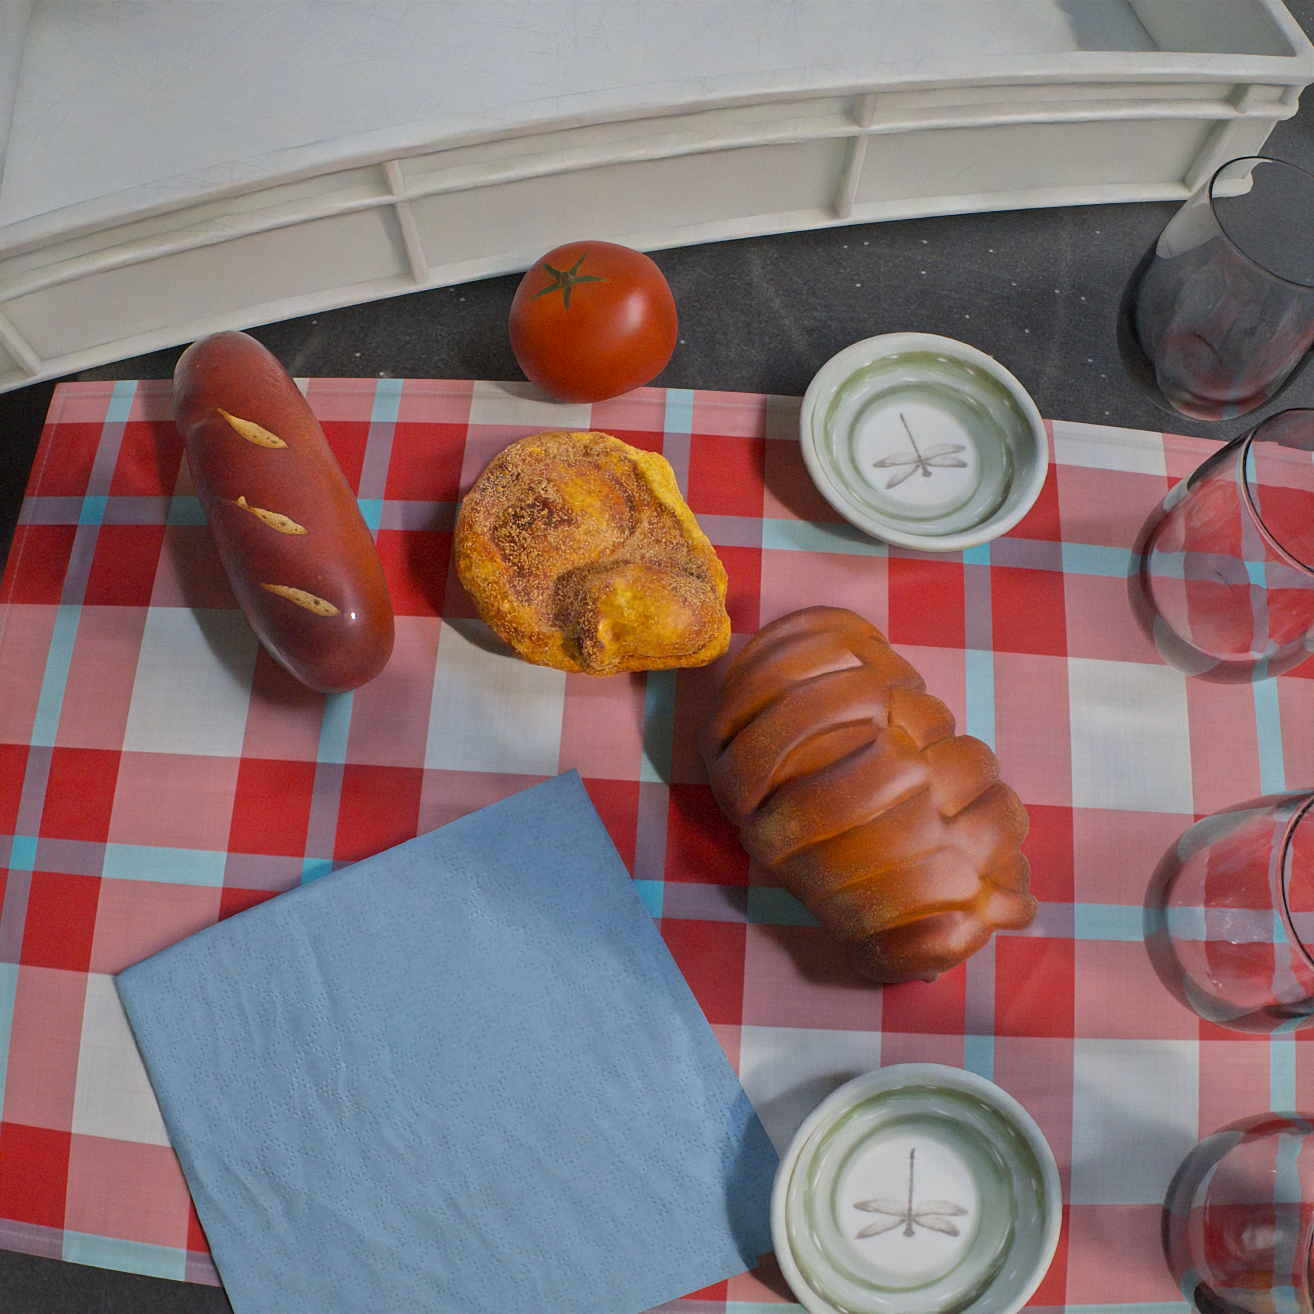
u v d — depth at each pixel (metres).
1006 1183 0.358
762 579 0.420
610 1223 0.361
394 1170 0.365
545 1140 0.368
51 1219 0.361
